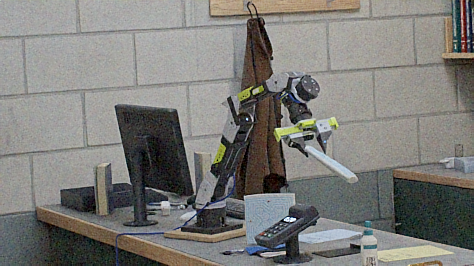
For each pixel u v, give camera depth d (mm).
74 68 4950
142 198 4322
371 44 5584
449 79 5792
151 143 4291
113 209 4682
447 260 3447
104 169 4565
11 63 4831
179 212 4557
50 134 4918
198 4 5182
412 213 5558
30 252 4905
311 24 5437
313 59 5451
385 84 5630
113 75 5027
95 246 4496
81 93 4972
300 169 5448
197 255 3706
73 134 4962
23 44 4852
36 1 4864
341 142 5539
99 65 4997
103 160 5024
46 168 4917
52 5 4895
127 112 4426
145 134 4337
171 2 5126
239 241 3903
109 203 4611
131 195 4767
